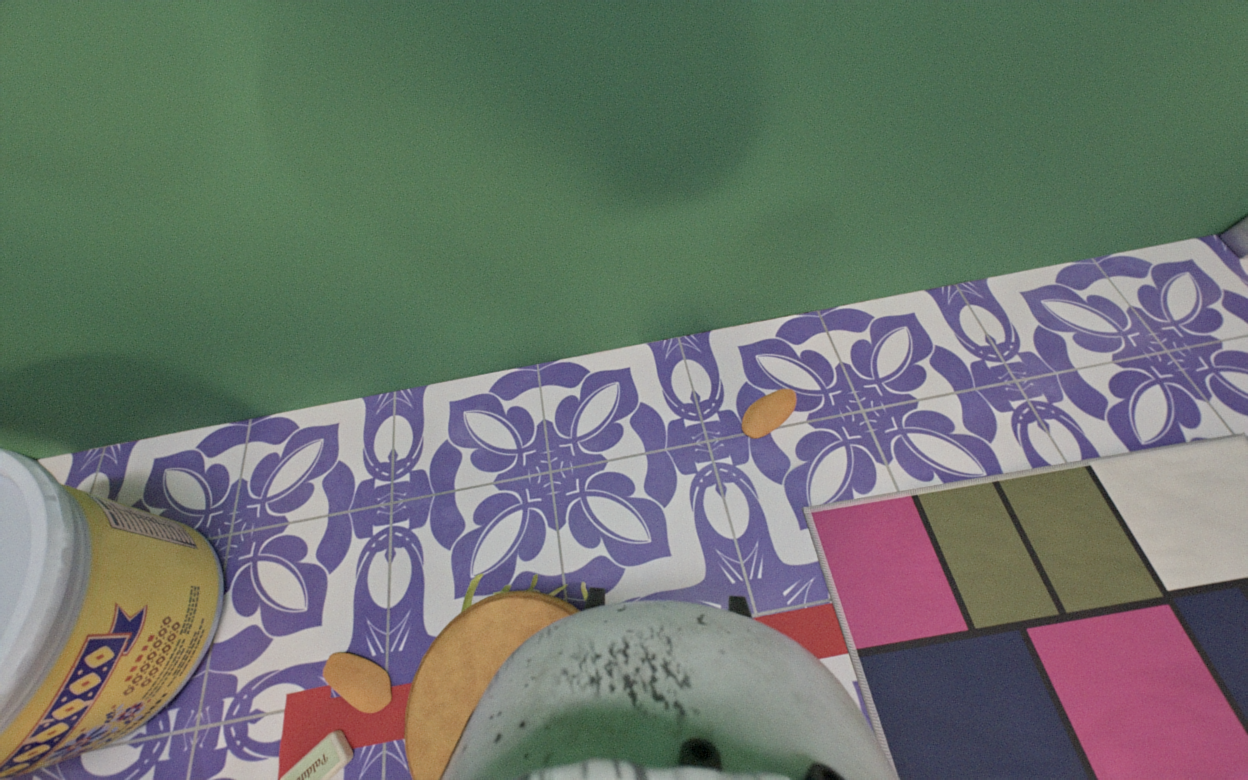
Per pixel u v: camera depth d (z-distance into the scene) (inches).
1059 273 15.36
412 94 7.34
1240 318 14.26
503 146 8.37
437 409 14.73
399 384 14.78
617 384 14.69
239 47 6.42
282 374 13.21
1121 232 14.47
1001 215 12.66
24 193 7.62
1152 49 8.99
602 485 13.35
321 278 10.34
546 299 12.37
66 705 8.99
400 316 11.93
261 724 11.39
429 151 8.21
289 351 12.37
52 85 6.42
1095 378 13.75
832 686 3.18
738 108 8.54
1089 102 9.84
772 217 11.17
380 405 14.93
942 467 12.94
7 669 7.71
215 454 14.57
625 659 2.97
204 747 11.27
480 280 11.29
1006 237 13.61
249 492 13.96
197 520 13.70
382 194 8.79
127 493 14.21
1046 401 13.55
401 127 7.76
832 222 11.70
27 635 7.93
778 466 13.26
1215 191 13.45
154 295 9.93
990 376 13.99
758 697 2.72
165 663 10.82
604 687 2.76
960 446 13.16
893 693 10.75
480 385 15.00
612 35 7.11
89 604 9.14
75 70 6.32
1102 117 10.26
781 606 11.74
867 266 13.65
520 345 14.06
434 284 11.13
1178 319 14.38
